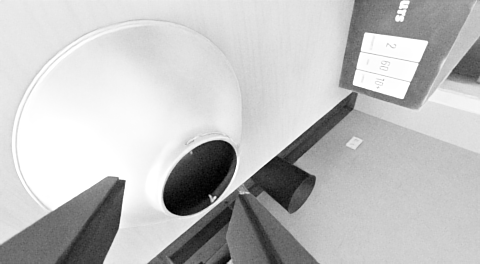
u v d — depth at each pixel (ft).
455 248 4.354
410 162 5.957
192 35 0.370
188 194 0.561
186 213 0.370
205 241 5.093
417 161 5.951
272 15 0.481
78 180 0.293
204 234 5.218
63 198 0.315
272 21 0.489
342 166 6.152
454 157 5.892
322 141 6.955
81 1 0.266
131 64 0.290
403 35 0.635
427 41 0.603
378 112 7.324
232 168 0.407
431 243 4.473
